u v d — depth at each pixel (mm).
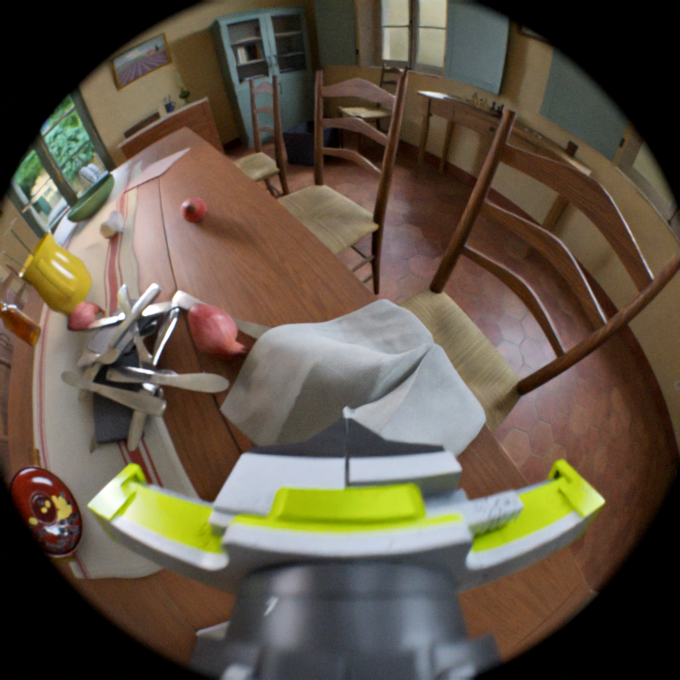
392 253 1279
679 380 434
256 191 361
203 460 186
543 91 539
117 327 230
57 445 177
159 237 336
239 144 2308
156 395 209
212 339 198
